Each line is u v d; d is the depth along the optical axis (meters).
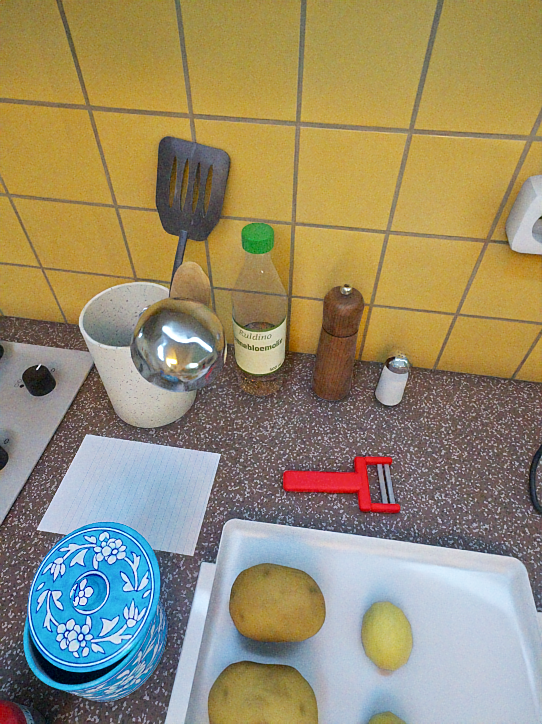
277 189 0.504
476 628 0.446
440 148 0.446
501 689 0.415
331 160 0.471
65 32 0.428
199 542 0.501
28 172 0.541
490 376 0.660
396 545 0.485
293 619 0.406
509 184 0.460
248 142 0.472
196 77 0.436
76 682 0.413
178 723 0.382
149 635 0.376
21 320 0.736
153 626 0.384
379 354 0.664
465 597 0.464
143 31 0.416
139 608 0.365
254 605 0.414
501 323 0.587
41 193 0.559
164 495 0.537
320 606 0.417
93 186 0.540
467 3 0.366
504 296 0.557
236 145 0.476
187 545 0.499
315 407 0.623
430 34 0.383
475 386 0.649
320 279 0.583
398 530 0.511
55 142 0.508
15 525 0.514
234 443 0.585
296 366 0.673
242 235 0.471
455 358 0.645
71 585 0.375
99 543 0.388
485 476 0.556
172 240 0.577
